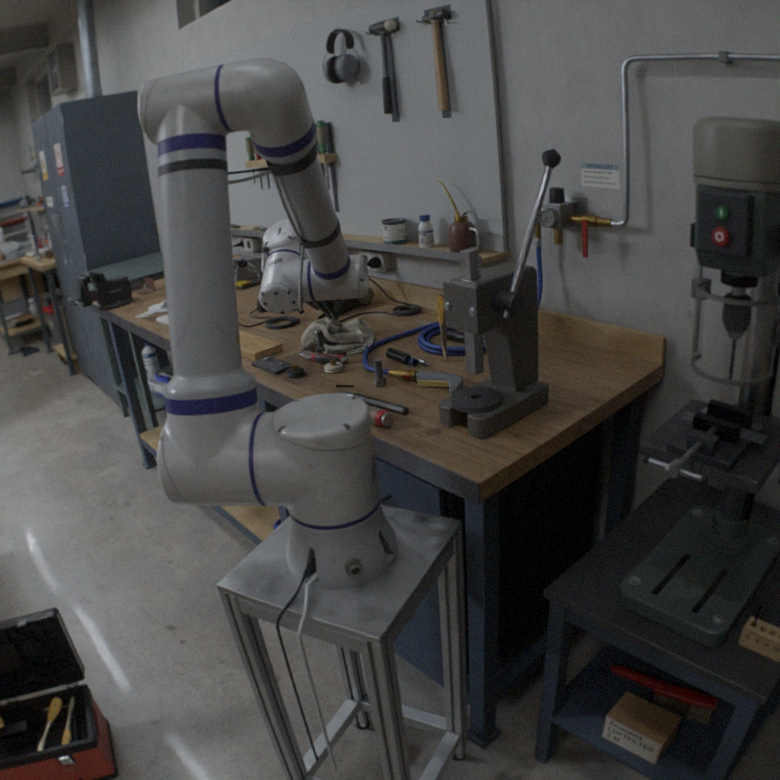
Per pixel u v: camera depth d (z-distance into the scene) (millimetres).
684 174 1301
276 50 2211
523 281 1241
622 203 1455
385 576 1068
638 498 1713
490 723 1515
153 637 2001
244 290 2579
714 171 795
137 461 3212
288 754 1264
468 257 1159
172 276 977
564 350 1636
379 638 933
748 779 1257
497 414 1241
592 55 1353
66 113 3134
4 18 3972
